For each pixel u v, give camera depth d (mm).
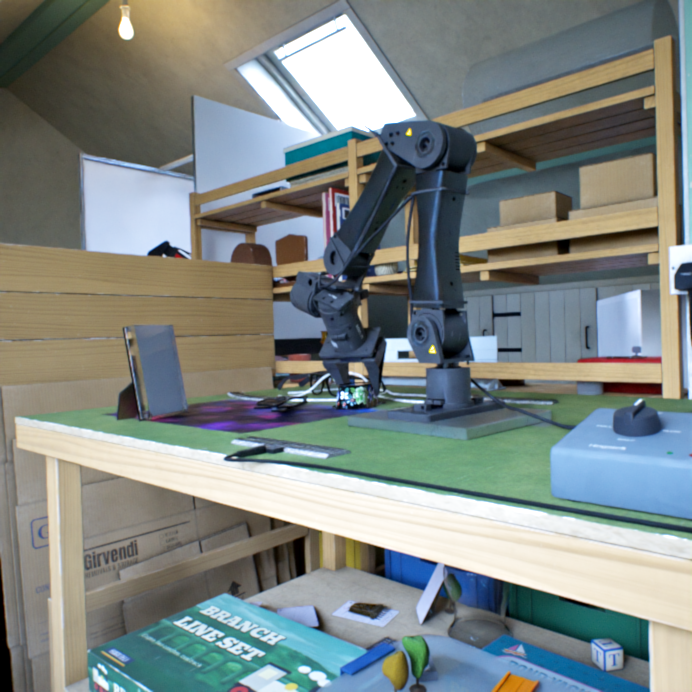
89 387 1546
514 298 4061
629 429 461
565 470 461
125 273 1689
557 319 3865
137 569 1526
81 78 3730
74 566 1115
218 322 1910
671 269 1100
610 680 973
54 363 1547
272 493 641
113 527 1509
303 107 3506
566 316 3825
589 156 2731
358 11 2653
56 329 1551
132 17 3143
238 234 2647
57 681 1118
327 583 1527
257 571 1793
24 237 4174
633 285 3549
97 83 3719
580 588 421
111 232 3347
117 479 1535
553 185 3156
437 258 865
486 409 887
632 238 1349
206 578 1656
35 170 4232
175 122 3791
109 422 1016
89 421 1038
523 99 1442
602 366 1335
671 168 1229
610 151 2667
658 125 1243
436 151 838
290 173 1999
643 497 423
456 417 835
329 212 1945
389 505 534
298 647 1067
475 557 477
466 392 862
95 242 3280
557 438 736
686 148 1145
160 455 793
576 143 1567
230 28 2983
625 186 1372
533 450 667
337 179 1855
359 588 1491
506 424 800
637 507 426
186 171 4235
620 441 457
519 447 686
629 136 1523
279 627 1144
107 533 1497
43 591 1383
